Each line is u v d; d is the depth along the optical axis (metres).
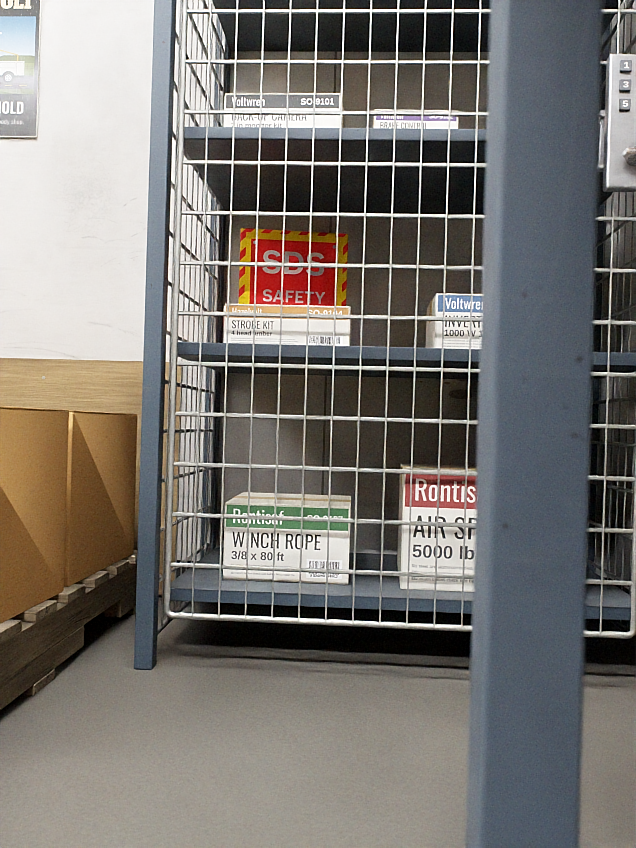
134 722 1.204
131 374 2.059
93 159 2.082
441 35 1.931
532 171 0.352
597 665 1.575
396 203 1.921
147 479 1.459
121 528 1.811
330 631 1.774
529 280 0.352
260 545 1.616
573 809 0.350
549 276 0.352
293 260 1.879
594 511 1.966
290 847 0.861
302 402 2.048
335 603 1.508
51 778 1.009
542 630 0.351
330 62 1.457
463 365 1.582
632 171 1.385
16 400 2.077
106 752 1.093
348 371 1.852
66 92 2.087
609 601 1.524
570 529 0.351
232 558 1.618
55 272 2.087
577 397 0.351
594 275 0.351
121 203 2.077
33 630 1.299
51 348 2.087
